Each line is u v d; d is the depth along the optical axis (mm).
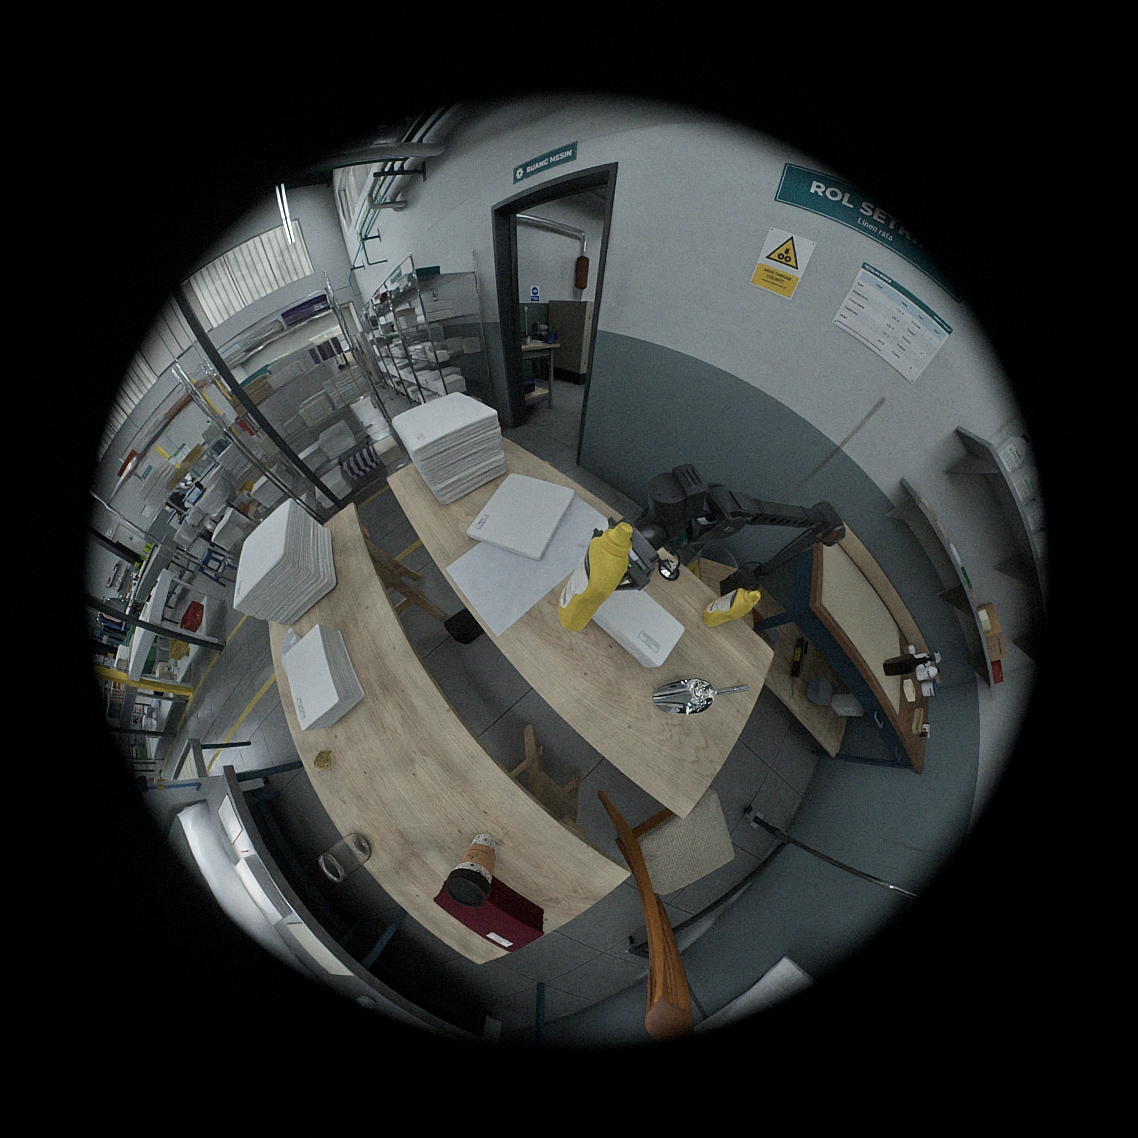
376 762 330
